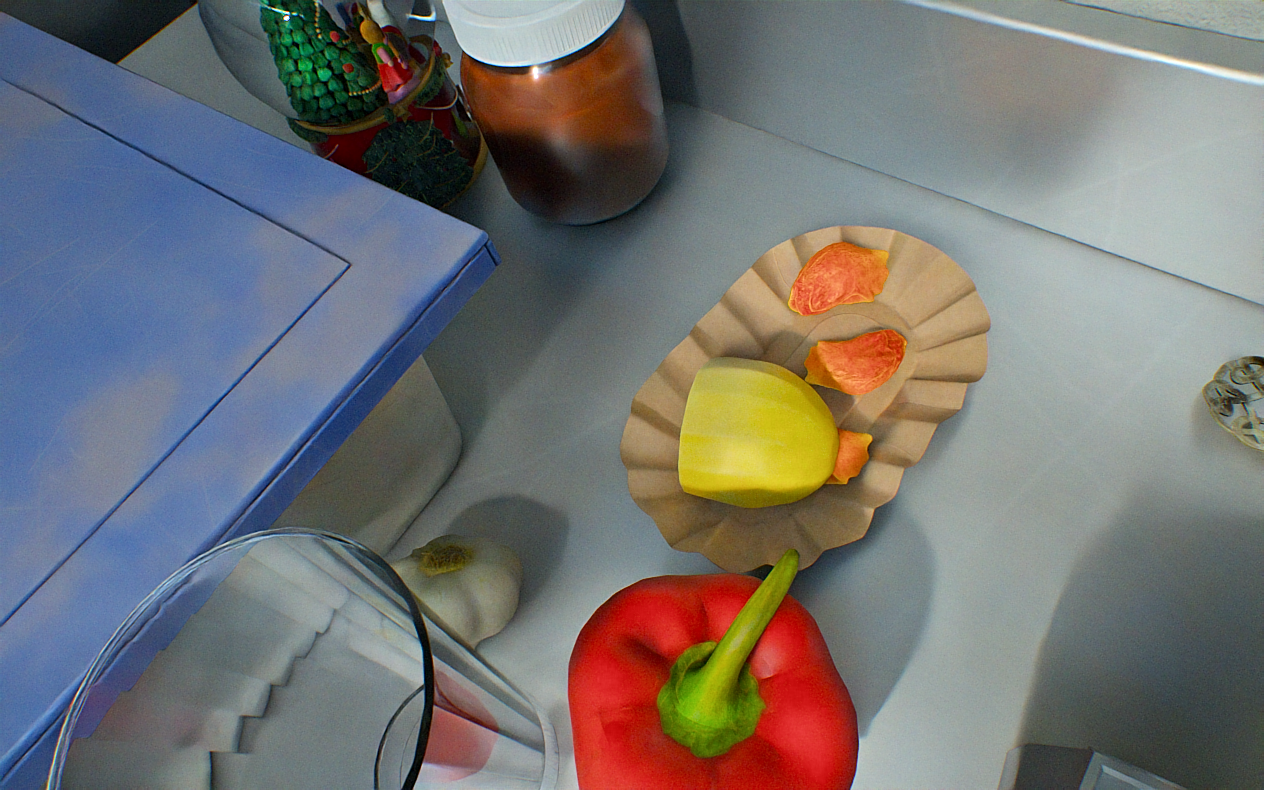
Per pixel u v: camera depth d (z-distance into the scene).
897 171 0.346
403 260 0.222
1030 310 0.305
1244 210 0.262
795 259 0.321
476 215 0.389
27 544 0.194
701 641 0.208
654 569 0.280
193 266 0.235
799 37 0.321
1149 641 0.239
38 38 0.329
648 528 0.289
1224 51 0.236
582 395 0.324
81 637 0.179
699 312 0.334
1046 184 0.303
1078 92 0.265
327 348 0.210
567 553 0.289
